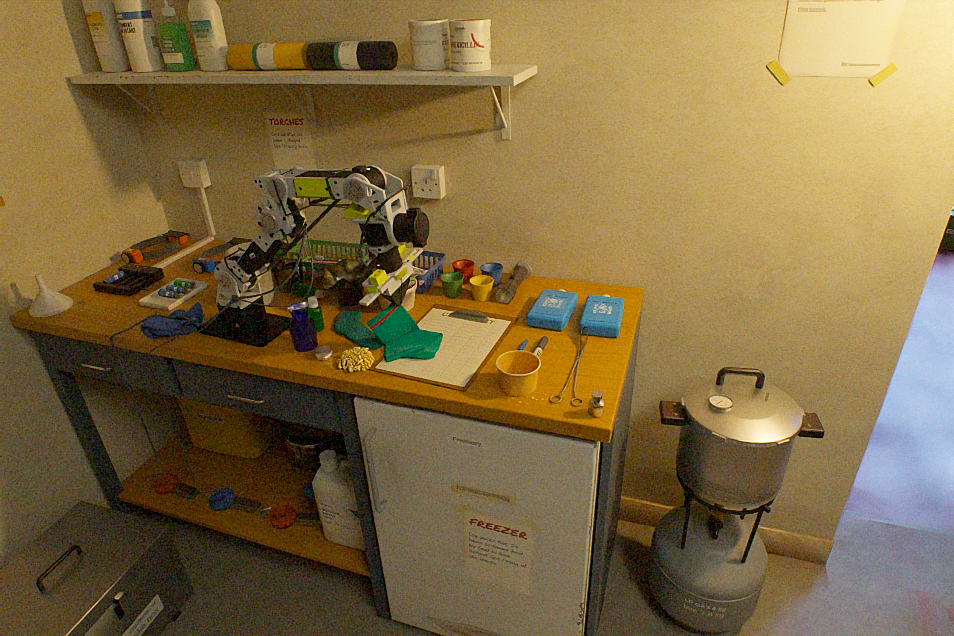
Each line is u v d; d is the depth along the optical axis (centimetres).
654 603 173.9
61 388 173.1
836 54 122.1
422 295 160.4
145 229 200.4
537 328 143.0
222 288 139.8
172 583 173.2
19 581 153.8
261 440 207.8
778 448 130.6
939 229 130.7
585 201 155.0
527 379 117.9
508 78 127.1
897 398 251.4
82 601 148.2
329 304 158.0
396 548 151.3
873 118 125.3
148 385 156.1
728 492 137.2
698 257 152.0
